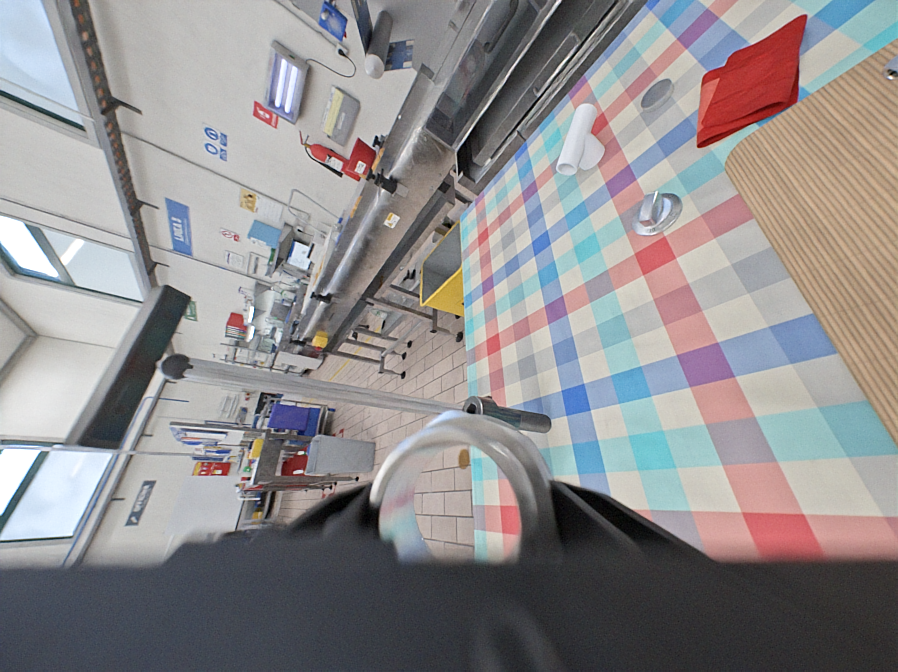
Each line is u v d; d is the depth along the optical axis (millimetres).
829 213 246
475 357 602
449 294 1447
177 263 4288
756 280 275
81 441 245
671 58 410
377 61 748
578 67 649
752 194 292
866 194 232
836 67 268
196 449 3590
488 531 457
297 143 2898
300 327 2080
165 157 2981
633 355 348
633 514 70
